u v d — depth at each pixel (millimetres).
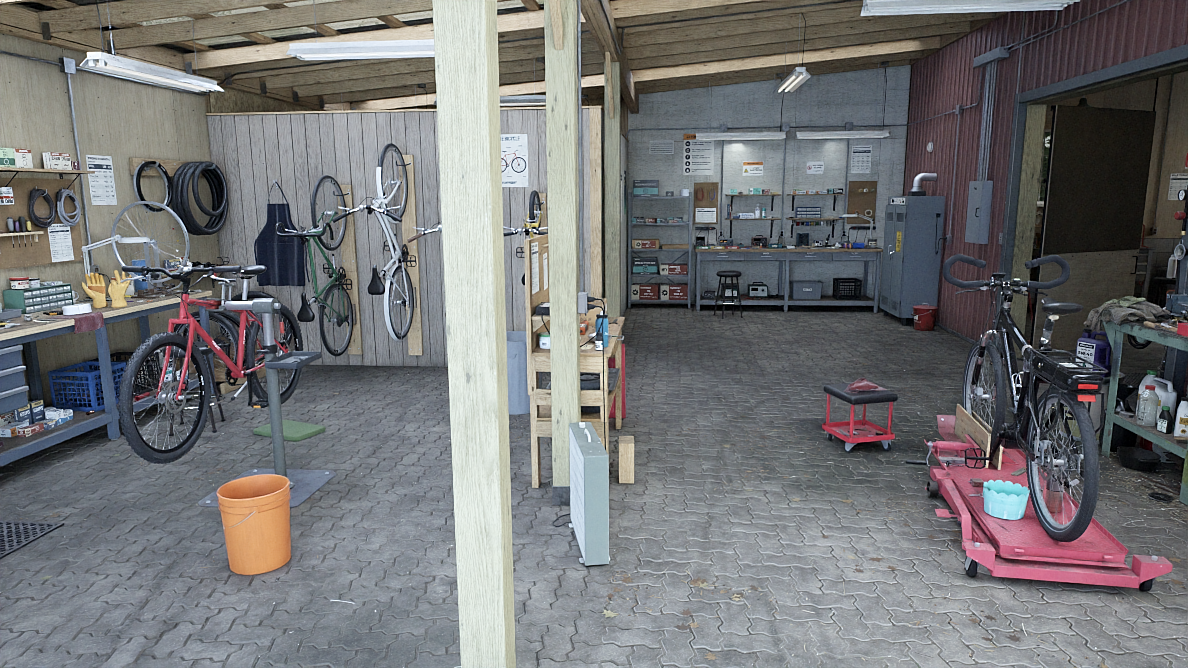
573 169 3760
